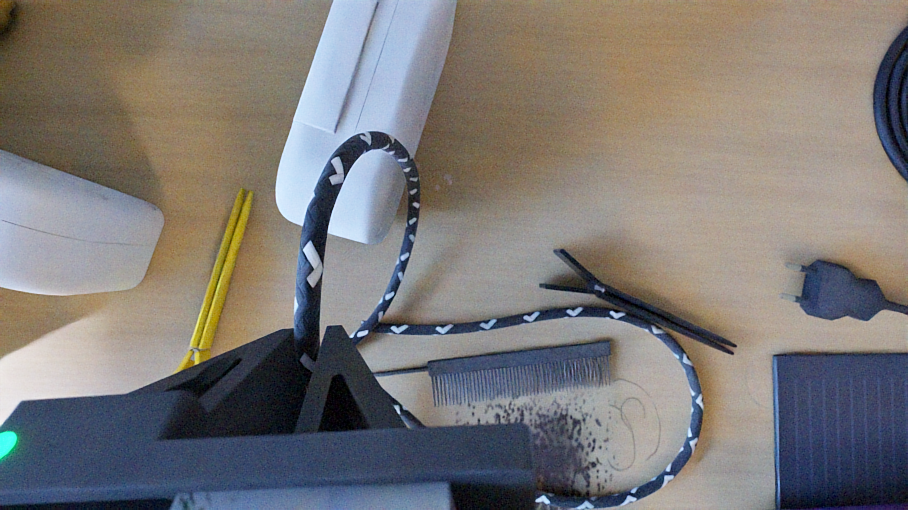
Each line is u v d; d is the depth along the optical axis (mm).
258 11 287
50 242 197
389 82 201
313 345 119
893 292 309
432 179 291
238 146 284
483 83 295
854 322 307
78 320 275
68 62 279
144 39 282
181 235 280
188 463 72
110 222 217
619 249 298
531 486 69
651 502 294
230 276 276
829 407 300
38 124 276
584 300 295
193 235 280
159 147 281
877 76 311
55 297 274
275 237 284
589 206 297
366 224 207
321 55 198
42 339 273
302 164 196
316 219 118
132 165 279
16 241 191
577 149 298
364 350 285
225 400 92
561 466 290
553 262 295
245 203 276
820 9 312
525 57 297
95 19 280
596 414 293
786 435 297
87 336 275
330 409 111
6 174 192
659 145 302
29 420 81
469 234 292
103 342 275
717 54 306
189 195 281
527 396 291
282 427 115
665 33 304
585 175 298
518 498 71
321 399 108
